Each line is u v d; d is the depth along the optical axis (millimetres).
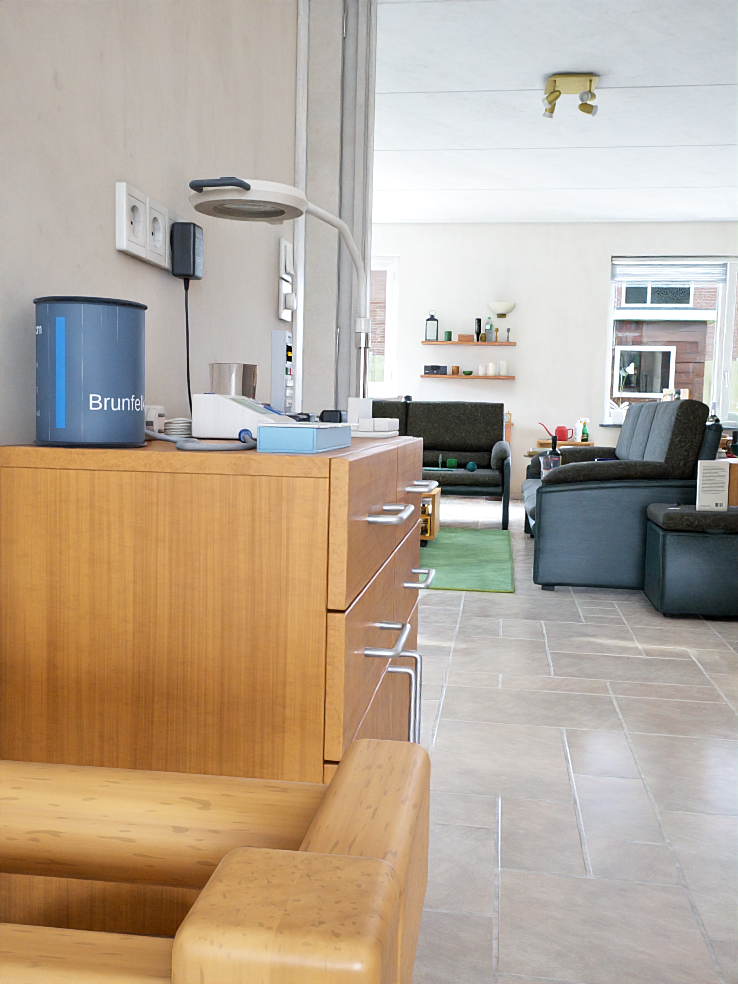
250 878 159
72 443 902
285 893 154
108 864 224
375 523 991
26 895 929
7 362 927
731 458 4965
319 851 180
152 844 222
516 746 2389
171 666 892
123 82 1180
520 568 5144
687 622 3894
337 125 3105
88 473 889
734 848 1861
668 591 3947
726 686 2979
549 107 5227
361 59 3113
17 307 943
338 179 3118
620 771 2241
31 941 167
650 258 9077
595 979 1418
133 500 885
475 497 9385
